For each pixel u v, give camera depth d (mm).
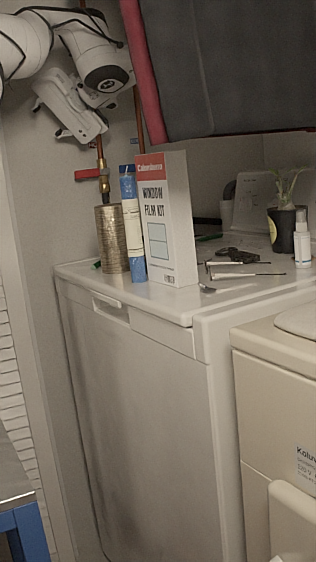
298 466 638
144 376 987
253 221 1511
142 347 968
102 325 1122
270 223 1151
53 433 1475
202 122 645
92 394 1282
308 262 991
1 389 1258
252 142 1727
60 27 1041
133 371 1028
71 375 1404
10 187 1321
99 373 1204
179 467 938
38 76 1226
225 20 645
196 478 888
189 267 954
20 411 1282
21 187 1374
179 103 628
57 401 1511
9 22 849
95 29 1074
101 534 1504
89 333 1206
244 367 698
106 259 1132
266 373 659
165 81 622
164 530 1066
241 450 746
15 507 707
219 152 1668
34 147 1376
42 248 1427
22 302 1234
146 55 651
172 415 918
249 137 1718
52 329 1474
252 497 745
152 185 951
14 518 710
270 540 665
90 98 1204
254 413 699
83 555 1571
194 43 625
